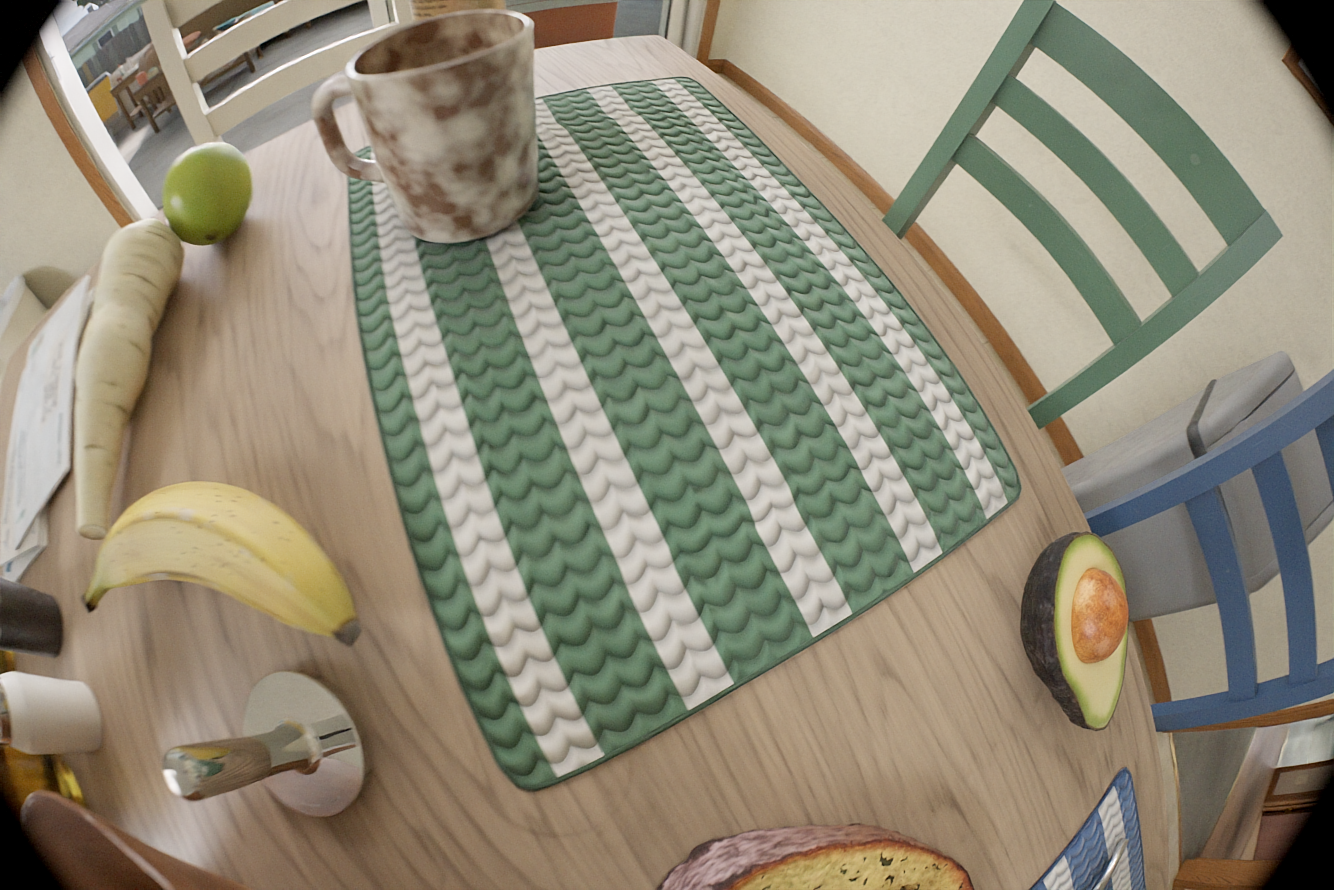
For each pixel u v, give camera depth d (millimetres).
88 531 109
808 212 245
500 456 171
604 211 226
